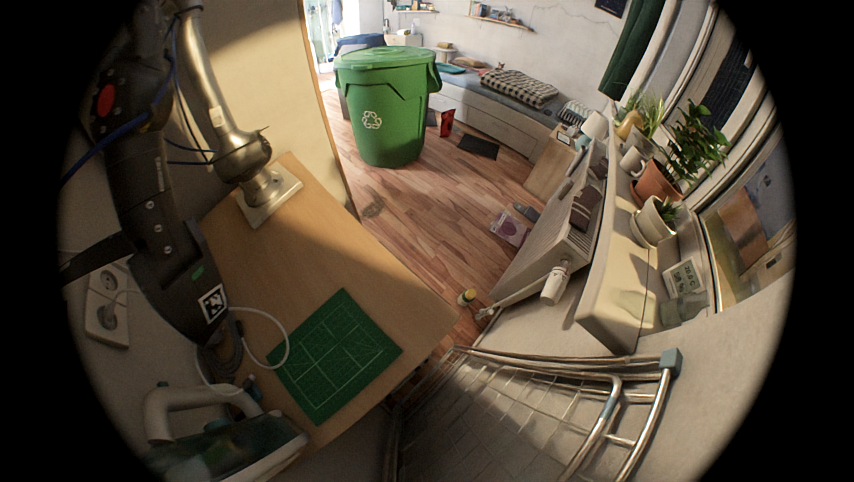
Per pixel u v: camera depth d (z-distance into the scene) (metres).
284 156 0.448
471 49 2.050
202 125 0.233
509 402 0.315
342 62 0.843
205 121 0.235
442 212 1.367
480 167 1.649
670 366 0.071
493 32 1.685
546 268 0.531
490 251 1.230
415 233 1.269
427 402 0.725
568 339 0.322
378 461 0.316
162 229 0.073
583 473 0.065
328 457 0.227
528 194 1.523
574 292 0.440
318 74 3.270
